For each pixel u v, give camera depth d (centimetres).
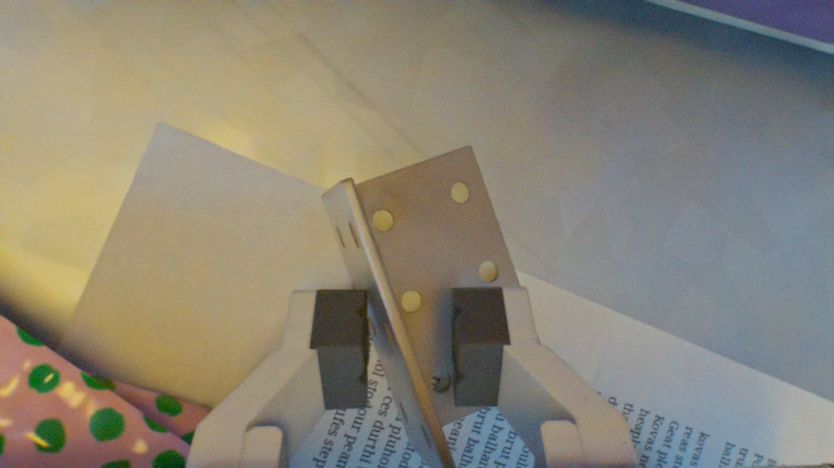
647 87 18.5
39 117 15.2
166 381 15.5
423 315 16.5
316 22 16.6
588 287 17.9
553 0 17.9
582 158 18.0
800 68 19.5
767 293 19.1
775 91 19.3
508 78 17.6
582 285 17.9
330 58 16.6
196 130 15.9
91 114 15.4
